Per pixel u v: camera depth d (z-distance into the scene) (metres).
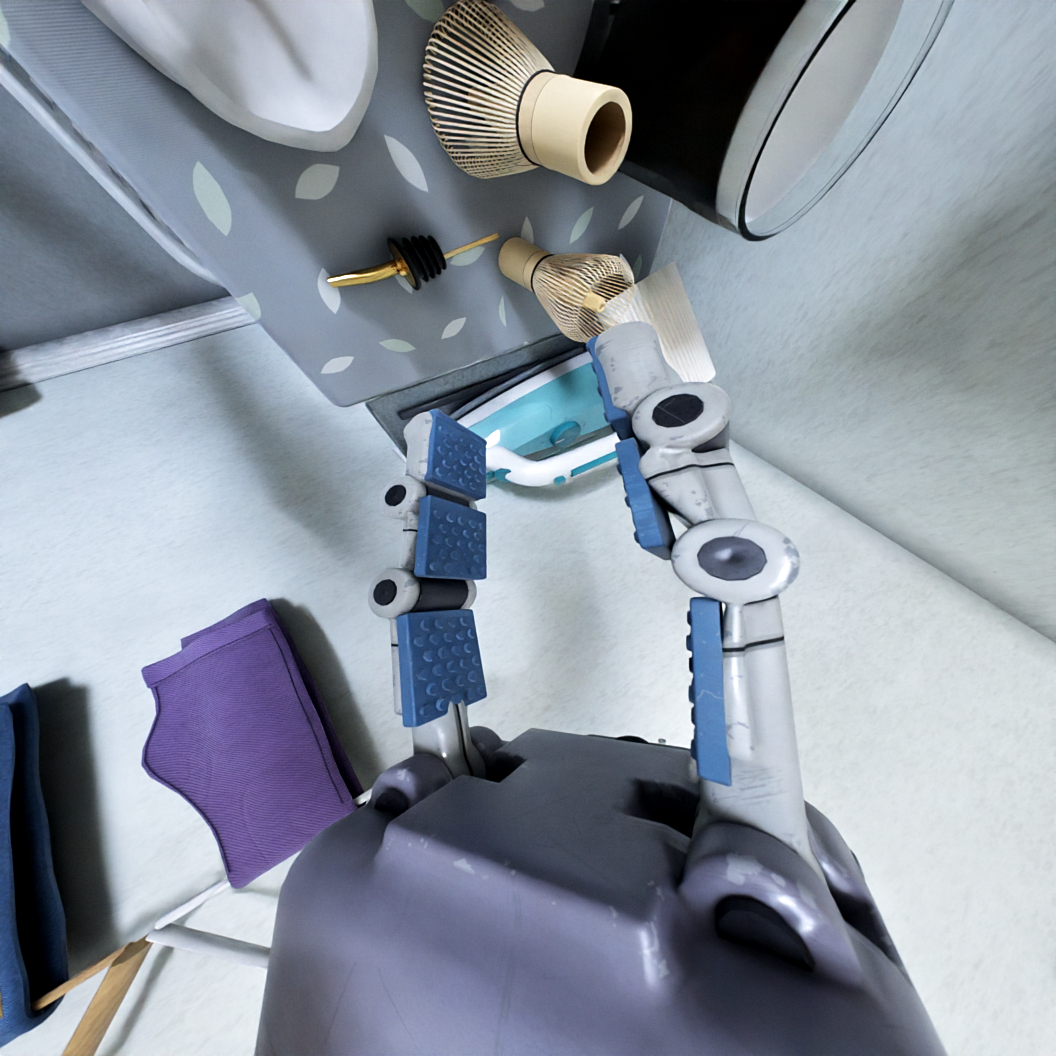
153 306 0.694
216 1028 0.260
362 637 0.402
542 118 0.132
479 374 0.332
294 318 0.204
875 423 0.386
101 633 0.405
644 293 0.269
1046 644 0.398
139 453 0.542
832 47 0.131
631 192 0.243
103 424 0.573
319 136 0.110
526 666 0.387
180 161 0.137
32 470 0.525
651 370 0.058
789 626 0.409
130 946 0.252
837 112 0.157
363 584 0.435
